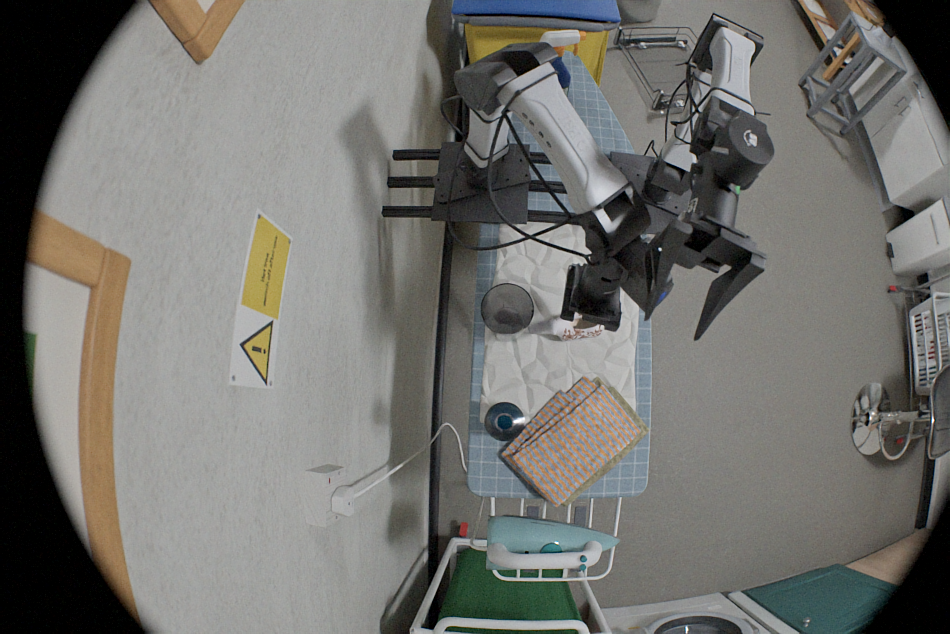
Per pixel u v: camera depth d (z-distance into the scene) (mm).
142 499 226
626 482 780
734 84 449
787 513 1554
